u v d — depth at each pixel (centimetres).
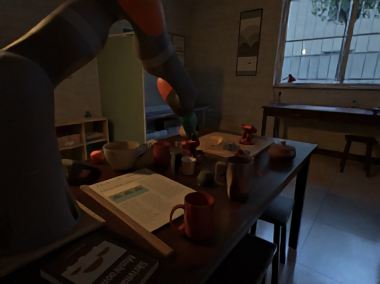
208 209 60.9
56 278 49.1
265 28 385.3
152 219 70.1
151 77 409.1
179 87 89.7
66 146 280.6
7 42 249.0
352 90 332.2
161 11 71.5
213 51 448.9
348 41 332.0
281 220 123.9
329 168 316.0
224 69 441.8
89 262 53.0
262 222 196.9
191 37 472.9
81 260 53.5
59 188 63.3
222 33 431.4
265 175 104.0
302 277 145.1
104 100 328.9
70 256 54.7
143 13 67.6
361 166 325.1
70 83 303.9
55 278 49.1
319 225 195.1
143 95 278.1
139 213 73.1
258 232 184.4
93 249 56.8
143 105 281.4
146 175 100.7
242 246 104.6
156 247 58.7
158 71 85.4
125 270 50.8
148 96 410.8
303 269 151.0
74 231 64.0
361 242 176.8
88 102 326.6
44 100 54.1
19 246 56.3
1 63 50.2
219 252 59.4
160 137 377.5
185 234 64.4
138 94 284.0
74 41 59.5
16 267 53.3
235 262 95.8
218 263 69.3
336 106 342.3
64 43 59.2
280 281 141.9
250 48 404.7
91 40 62.1
